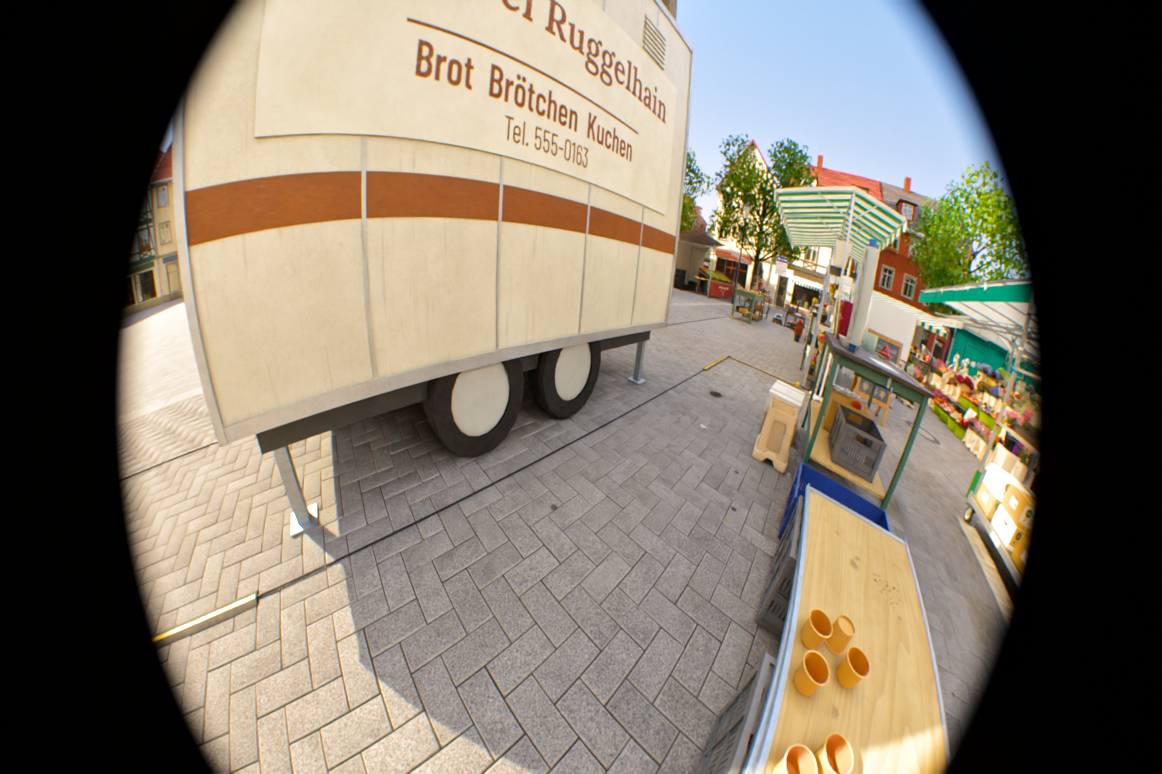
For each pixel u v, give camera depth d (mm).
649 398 2560
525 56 1018
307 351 795
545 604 968
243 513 880
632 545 1232
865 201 2466
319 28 460
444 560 1043
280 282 663
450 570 1013
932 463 2036
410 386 1245
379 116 729
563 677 766
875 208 2399
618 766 570
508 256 1336
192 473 895
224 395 577
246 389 640
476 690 693
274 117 475
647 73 1575
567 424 2041
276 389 729
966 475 1833
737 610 966
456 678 707
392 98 736
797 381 3773
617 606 986
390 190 860
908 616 497
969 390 3407
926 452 2264
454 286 1183
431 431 1762
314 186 657
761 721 415
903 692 344
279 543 855
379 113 725
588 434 1960
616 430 2045
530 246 1409
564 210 1487
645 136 1756
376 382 1025
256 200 523
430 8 679
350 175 736
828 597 615
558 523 1298
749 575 1104
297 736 412
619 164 1664
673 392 2742
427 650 753
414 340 1116
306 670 558
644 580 1087
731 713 580
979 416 2577
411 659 715
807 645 510
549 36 1050
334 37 508
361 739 489
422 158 906
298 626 647
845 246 2750
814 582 663
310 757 392
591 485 1540
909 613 503
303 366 794
